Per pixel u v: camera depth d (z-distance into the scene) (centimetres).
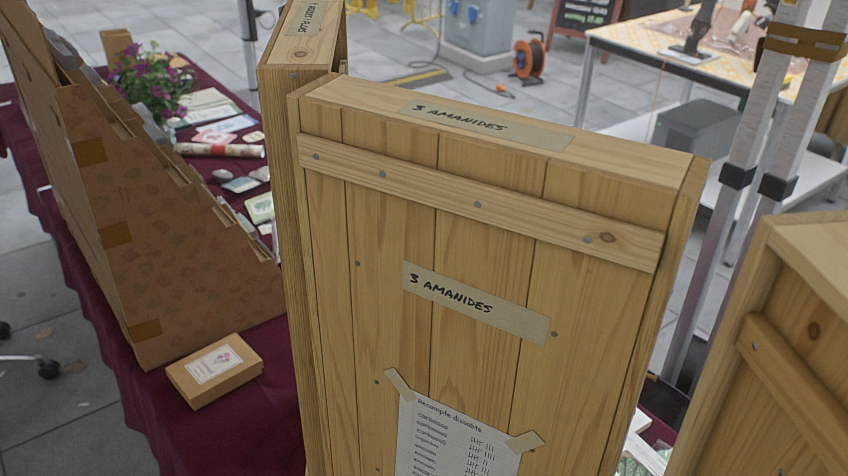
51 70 103.7
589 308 53.7
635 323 52.2
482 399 65.9
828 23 128.2
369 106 56.5
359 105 56.6
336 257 65.9
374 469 82.9
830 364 40.0
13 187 344.9
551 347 57.9
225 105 257.1
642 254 47.9
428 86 480.5
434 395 69.4
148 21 597.7
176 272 132.5
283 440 125.6
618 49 305.7
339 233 63.9
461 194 53.2
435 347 65.4
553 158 49.2
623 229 47.6
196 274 135.7
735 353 48.7
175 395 134.3
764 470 47.1
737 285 46.1
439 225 57.1
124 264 124.6
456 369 65.5
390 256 62.0
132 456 207.7
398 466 79.5
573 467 64.4
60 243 187.7
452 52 520.9
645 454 122.1
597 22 525.6
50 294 272.9
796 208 347.1
